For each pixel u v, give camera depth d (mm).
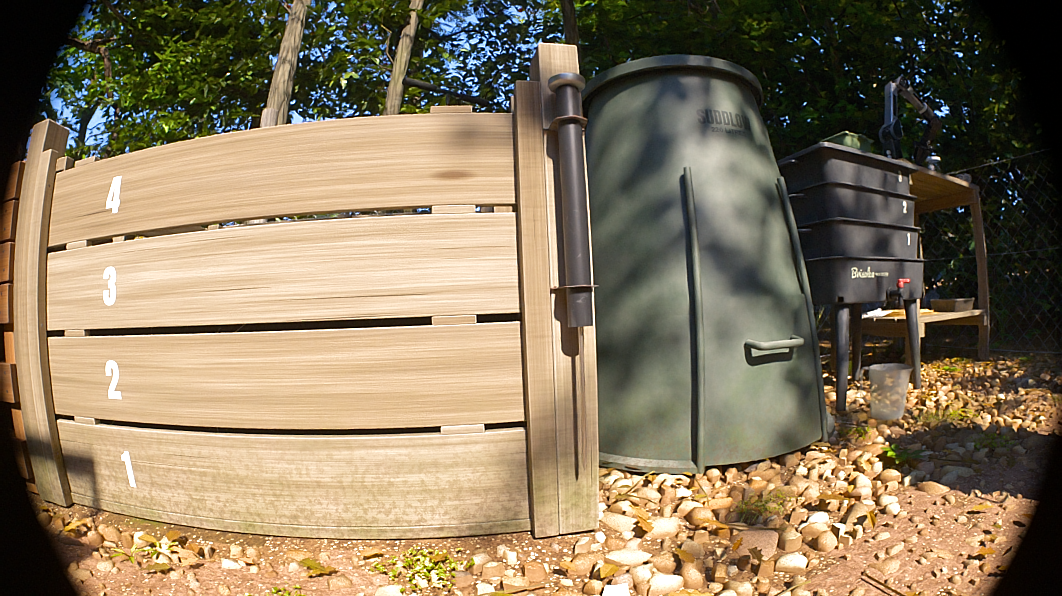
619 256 1007
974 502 445
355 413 614
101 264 532
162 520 541
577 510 638
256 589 435
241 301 585
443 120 641
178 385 562
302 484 597
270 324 647
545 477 630
